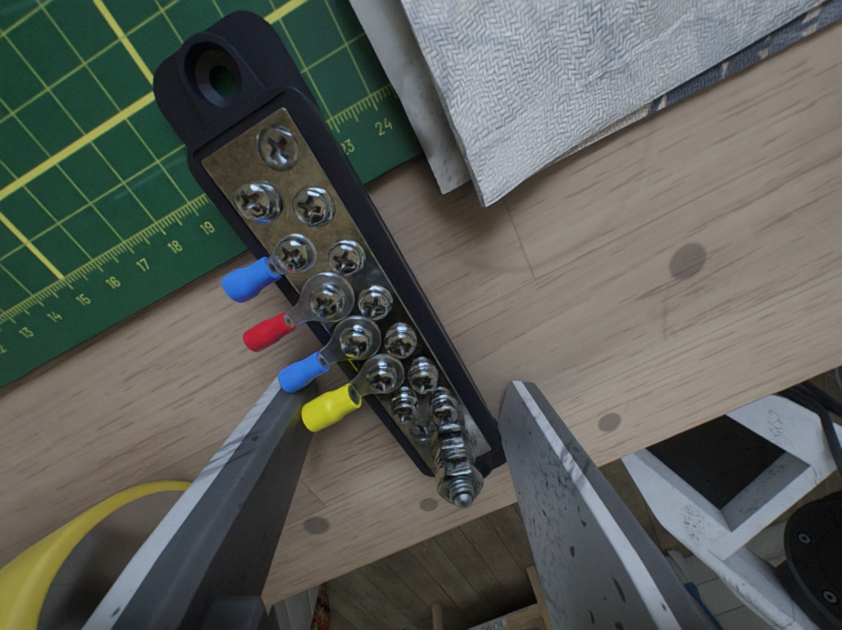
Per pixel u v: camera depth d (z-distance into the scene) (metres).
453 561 1.541
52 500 0.104
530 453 0.075
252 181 0.058
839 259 0.090
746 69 0.071
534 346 0.094
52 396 0.090
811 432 0.232
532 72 0.059
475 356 0.094
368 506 0.114
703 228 0.084
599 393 0.102
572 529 0.056
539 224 0.081
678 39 0.063
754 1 0.063
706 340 0.097
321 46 0.062
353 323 0.071
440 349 0.080
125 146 0.066
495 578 1.615
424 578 1.575
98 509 0.079
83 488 0.103
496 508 0.119
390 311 0.072
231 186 0.059
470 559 1.544
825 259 0.090
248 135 0.056
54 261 0.074
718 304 0.093
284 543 0.119
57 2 0.057
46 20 0.058
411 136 0.069
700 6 0.061
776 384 0.106
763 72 0.071
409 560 1.515
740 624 1.390
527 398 0.082
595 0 0.056
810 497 1.540
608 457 0.113
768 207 0.083
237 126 0.058
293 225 0.063
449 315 0.088
